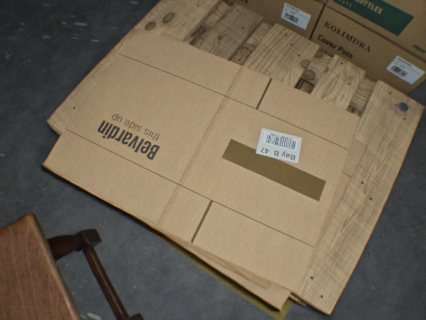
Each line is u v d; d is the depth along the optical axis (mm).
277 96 649
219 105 639
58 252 744
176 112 633
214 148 608
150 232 1021
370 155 664
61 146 605
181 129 620
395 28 769
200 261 992
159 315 933
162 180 585
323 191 582
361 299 953
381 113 700
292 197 577
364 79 756
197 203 571
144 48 687
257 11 1034
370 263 992
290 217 565
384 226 1035
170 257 995
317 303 561
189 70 667
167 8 797
